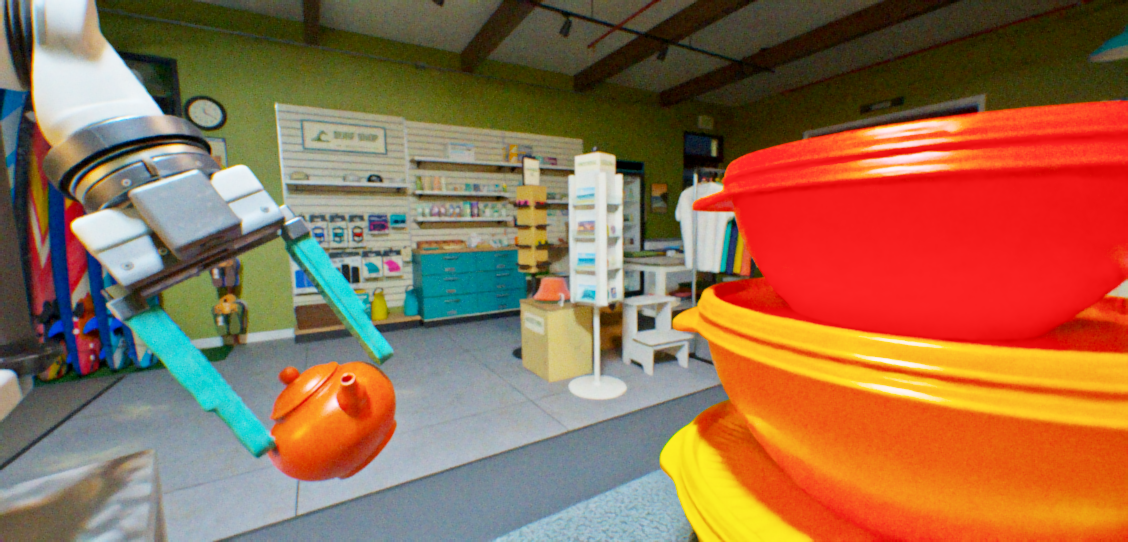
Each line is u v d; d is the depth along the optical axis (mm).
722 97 6761
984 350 130
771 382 182
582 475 1745
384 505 1580
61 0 208
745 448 270
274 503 1612
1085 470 126
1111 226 136
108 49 226
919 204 150
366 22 4104
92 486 502
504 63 5142
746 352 186
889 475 156
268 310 4111
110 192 204
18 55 203
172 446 2067
